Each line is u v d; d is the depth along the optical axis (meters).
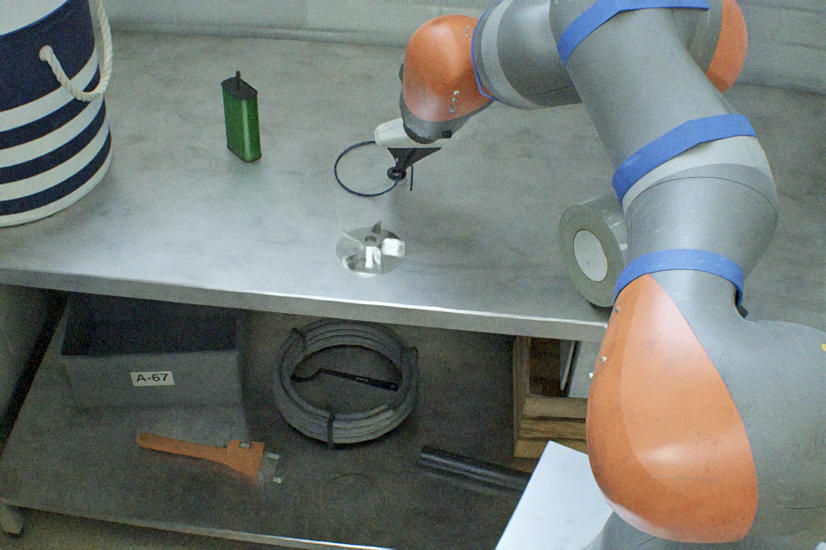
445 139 1.439
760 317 1.376
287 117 1.687
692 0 0.864
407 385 2.107
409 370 2.137
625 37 0.826
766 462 0.646
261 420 2.102
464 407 2.155
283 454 2.011
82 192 1.503
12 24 1.553
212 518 1.913
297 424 2.065
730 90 1.827
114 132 1.640
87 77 1.424
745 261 0.749
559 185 1.579
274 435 2.075
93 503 1.918
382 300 1.371
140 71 1.785
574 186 1.579
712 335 0.687
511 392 2.191
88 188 1.511
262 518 1.921
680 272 0.725
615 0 0.827
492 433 2.105
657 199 0.781
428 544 1.895
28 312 2.277
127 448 2.026
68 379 2.154
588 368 1.458
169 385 2.066
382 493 1.976
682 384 0.671
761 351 0.677
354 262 1.419
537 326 1.369
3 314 2.134
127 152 1.599
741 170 0.770
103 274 1.384
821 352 0.684
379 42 1.884
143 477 1.975
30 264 1.392
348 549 1.893
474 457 2.056
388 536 1.905
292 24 1.871
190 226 1.468
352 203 1.522
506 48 1.052
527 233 1.488
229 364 2.037
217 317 2.315
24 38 1.268
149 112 1.686
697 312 0.701
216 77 1.775
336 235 1.466
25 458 1.987
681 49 0.829
